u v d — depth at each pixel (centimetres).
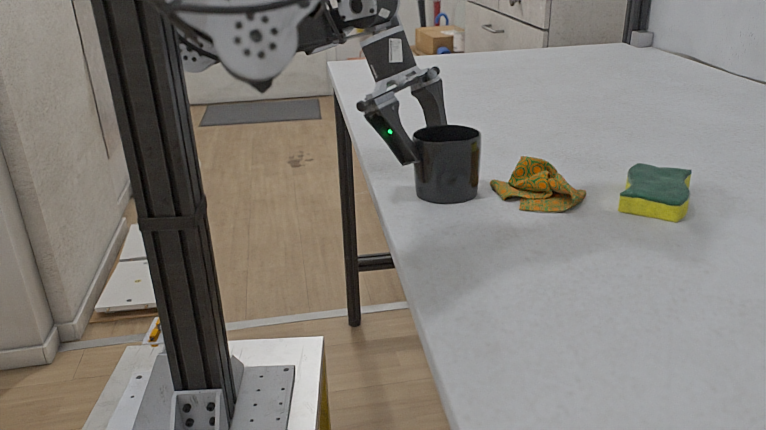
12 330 171.9
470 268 64.7
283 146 338.0
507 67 146.9
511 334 54.4
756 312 56.5
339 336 183.6
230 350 101.8
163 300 76.0
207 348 79.1
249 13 45.1
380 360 173.2
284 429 84.4
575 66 145.5
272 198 275.6
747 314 56.2
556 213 75.8
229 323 190.9
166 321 77.2
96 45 252.9
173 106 66.3
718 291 59.6
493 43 224.6
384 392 161.6
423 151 77.0
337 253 228.8
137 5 62.8
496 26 220.0
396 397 159.8
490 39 227.3
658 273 62.8
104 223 224.7
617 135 100.9
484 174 87.7
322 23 76.7
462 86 132.4
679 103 115.8
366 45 76.6
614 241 69.0
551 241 69.4
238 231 247.4
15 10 167.1
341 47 420.3
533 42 190.0
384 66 76.4
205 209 76.4
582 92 124.9
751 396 47.0
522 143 98.9
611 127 104.6
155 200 70.6
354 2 75.7
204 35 51.8
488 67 147.6
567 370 50.0
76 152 202.7
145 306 192.6
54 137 184.9
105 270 216.3
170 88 65.5
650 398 47.0
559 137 100.9
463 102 121.2
